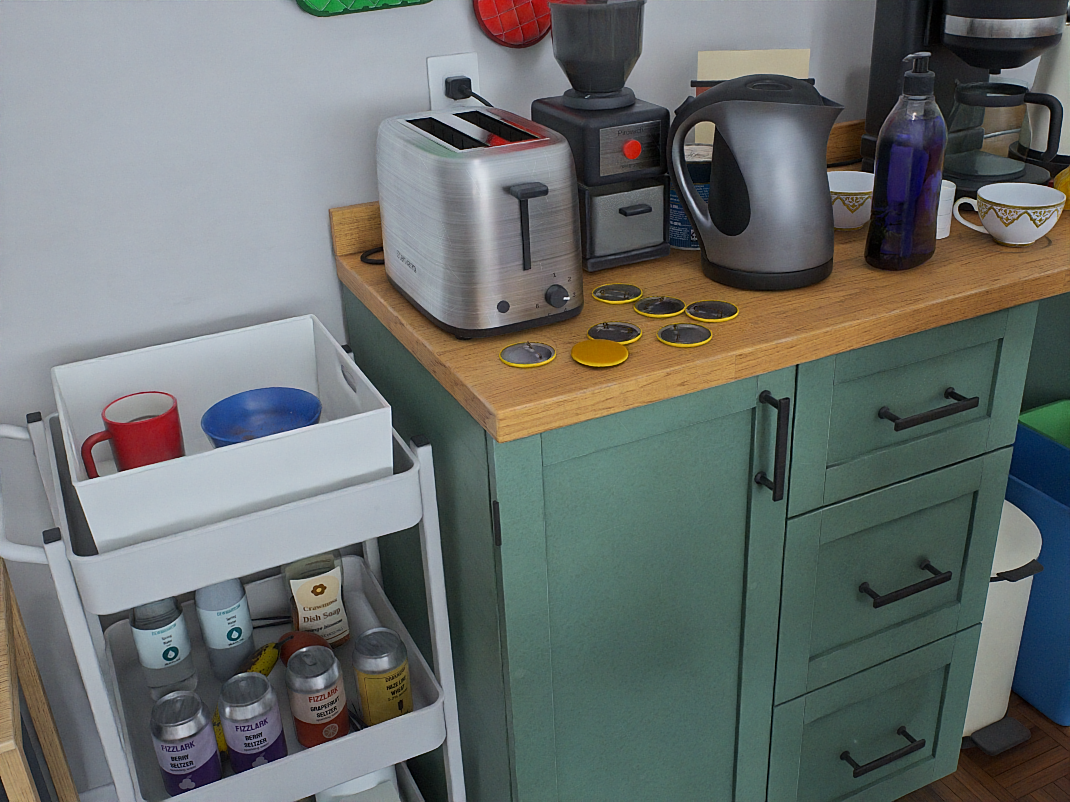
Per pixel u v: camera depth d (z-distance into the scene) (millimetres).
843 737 1493
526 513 1087
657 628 1246
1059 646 1797
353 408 1265
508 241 1098
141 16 1226
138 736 1352
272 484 1110
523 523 1090
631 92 1277
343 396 1298
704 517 1210
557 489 1102
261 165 1350
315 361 1395
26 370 1322
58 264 1291
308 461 1117
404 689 1318
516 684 1172
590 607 1187
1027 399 2142
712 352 1091
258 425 1342
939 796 1720
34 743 1523
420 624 1473
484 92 1440
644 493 1156
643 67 1528
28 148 1228
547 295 1135
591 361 1065
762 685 1358
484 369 1077
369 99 1376
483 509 1106
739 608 1295
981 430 1352
